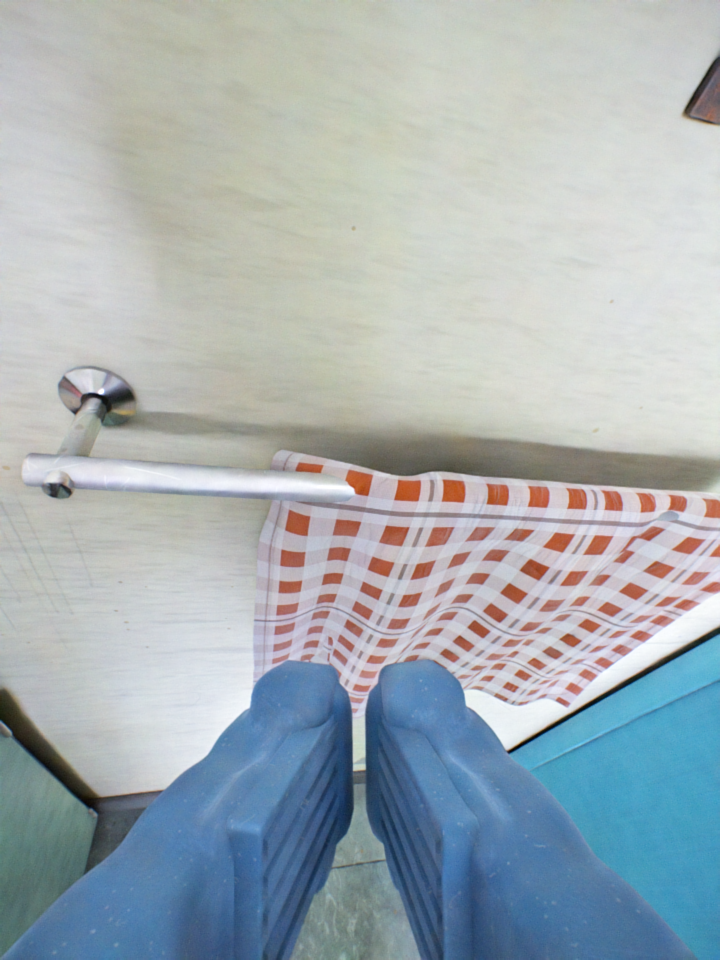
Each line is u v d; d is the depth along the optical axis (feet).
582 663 1.591
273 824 0.210
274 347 0.818
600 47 0.576
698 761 2.206
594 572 1.005
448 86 0.582
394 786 0.259
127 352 0.791
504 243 0.732
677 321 0.881
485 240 0.725
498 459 1.109
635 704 2.524
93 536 1.137
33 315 0.727
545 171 0.665
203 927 0.189
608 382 0.972
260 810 0.210
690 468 1.228
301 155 0.615
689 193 0.714
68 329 0.749
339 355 0.846
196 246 0.681
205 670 1.818
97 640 1.530
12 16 0.504
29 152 0.583
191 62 0.540
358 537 0.866
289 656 1.258
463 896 0.200
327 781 0.280
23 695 1.773
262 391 0.884
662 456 1.176
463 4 0.533
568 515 0.893
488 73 0.578
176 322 0.762
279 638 1.126
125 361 0.803
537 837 0.203
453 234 0.713
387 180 0.648
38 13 0.504
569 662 1.426
